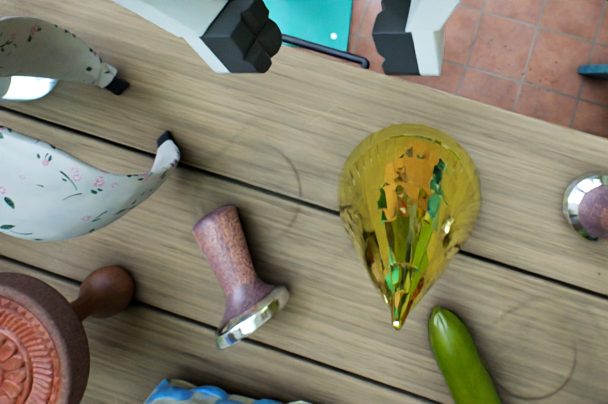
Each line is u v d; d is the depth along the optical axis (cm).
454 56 115.1
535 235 29.0
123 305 29.3
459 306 29.2
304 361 29.8
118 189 21.6
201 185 30.4
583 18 113.6
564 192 28.9
